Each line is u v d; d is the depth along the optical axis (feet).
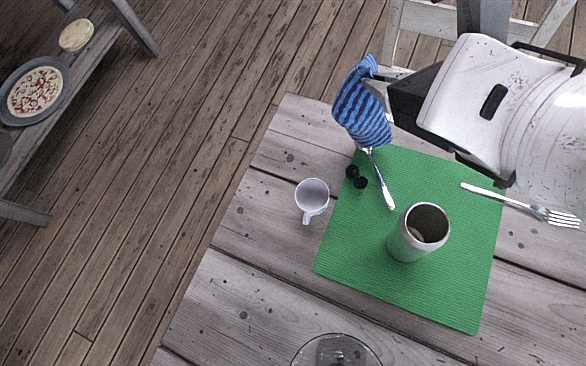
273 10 6.112
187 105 5.573
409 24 3.010
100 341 4.333
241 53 5.830
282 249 1.961
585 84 0.575
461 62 0.619
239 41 5.973
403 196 1.965
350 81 1.462
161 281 4.524
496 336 1.650
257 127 5.225
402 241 1.444
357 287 1.814
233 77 5.655
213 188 4.936
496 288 1.729
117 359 4.224
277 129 2.268
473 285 1.738
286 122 2.278
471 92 0.630
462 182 1.947
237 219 2.068
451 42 5.323
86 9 5.669
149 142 5.401
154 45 5.900
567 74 0.611
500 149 0.669
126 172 5.249
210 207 4.830
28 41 6.772
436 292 1.750
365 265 1.851
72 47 5.254
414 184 1.982
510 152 0.651
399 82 1.053
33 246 4.990
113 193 5.140
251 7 6.224
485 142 0.667
